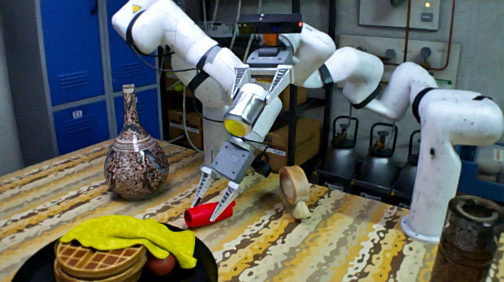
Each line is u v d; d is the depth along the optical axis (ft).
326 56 2.645
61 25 4.459
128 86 2.983
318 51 2.613
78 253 2.032
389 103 3.306
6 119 5.288
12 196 3.139
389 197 6.264
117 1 5.071
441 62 5.686
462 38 5.455
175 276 2.234
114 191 3.319
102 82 5.137
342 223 2.830
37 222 2.754
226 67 2.653
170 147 4.422
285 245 2.569
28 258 2.212
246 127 1.880
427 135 2.403
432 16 5.584
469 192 4.244
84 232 2.142
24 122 5.184
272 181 3.557
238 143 2.786
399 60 6.102
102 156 4.124
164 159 3.201
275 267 2.337
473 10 5.244
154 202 3.144
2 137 5.277
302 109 7.595
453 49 5.521
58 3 4.361
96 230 2.191
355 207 3.063
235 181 2.759
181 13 2.833
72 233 2.197
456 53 5.507
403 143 6.480
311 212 3.000
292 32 2.247
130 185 2.981
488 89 5.394
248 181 3.557
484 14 5.164
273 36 2.308
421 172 2.516
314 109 7.427
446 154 2.350
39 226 2.702
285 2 7.214
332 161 6.596
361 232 2.702
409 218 2.688
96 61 4.992
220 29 7.395
